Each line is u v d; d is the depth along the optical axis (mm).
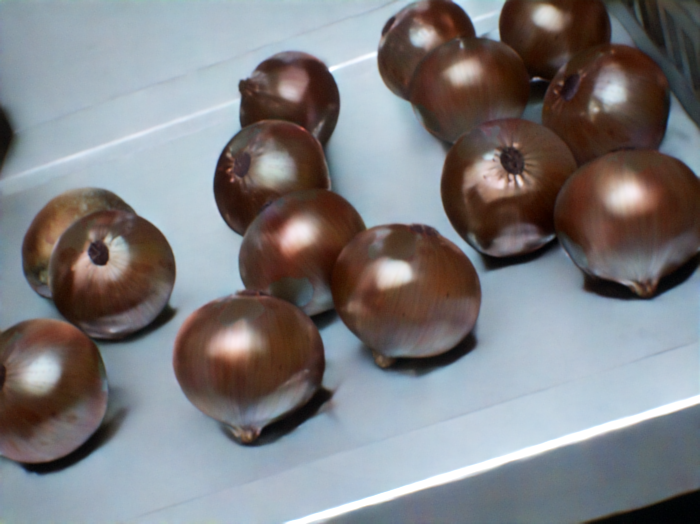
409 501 681
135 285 894
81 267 893
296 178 930
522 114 1020
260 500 709
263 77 1041
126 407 855
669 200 734
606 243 742
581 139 868
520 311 803
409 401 764
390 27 1063
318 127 1036
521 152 817
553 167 819
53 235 986
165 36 1265
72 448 812
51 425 790
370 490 687
